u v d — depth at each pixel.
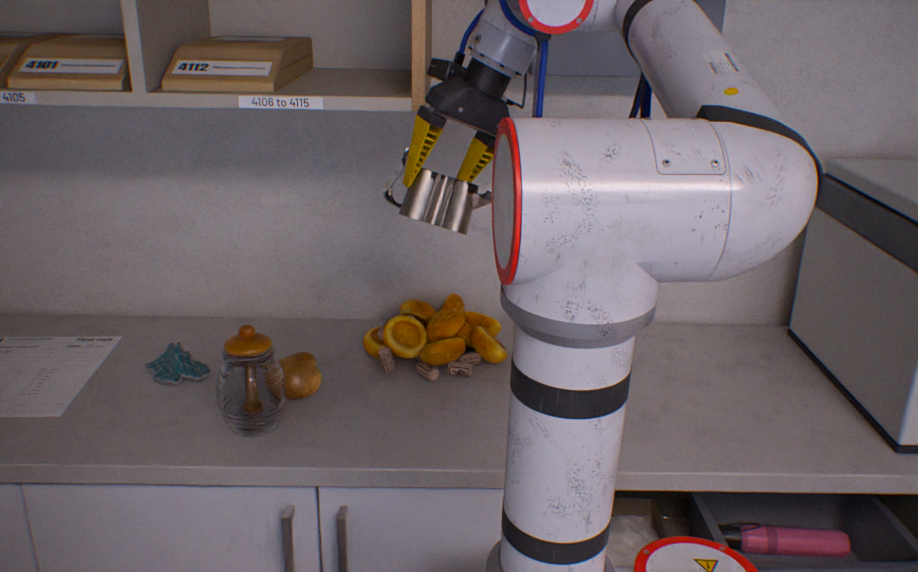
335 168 1.471
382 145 1.457
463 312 1.463
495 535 1.156
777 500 1.572
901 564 1.323
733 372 1.377
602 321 0.562
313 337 1.475
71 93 1.088
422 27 1.061
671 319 1.582
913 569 1.316
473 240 1.522
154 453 1.116
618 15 0.851
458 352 1.335
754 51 1.402
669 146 0.540
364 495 1.131
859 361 1.257
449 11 1.376
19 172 1.471
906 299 1.131
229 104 1.095
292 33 1.377
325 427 1.188
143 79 1.082
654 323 1.585
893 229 1.167
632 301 0.563
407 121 1.442
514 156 0.526
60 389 1.276
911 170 1.308
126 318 1.538
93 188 1.482
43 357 1.378
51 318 1.532
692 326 1.554
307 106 1.093
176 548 1.161
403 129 1.447
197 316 1.574
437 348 1.320
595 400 0.604
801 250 1.533
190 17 1.267
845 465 1.121
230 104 1.095
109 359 1.378
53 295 1.557
